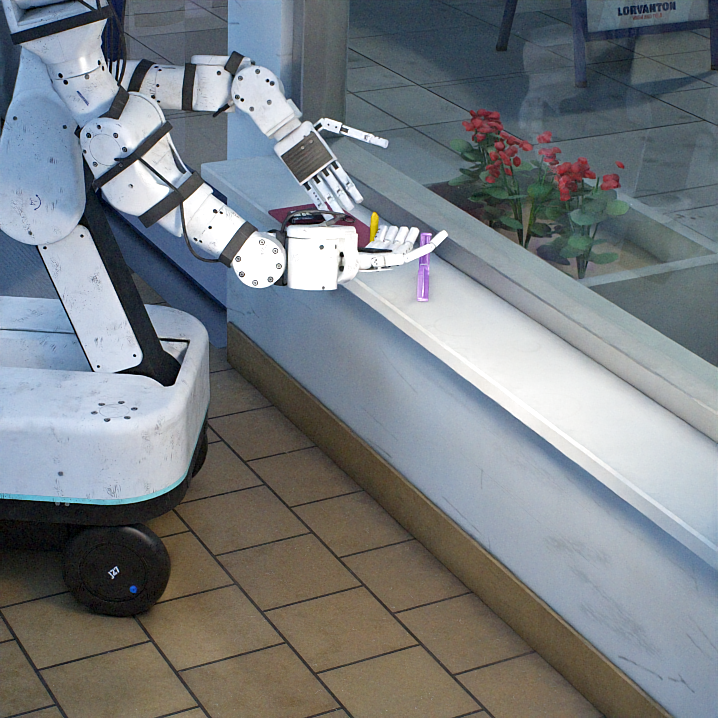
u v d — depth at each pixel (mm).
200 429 3182
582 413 2584
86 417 2898
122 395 2975
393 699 2863
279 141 3058
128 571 3007
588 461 2476
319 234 2673
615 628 2784
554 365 2730
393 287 2990
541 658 2981
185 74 3038
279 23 3473
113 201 2674
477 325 2858
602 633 2820
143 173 2641
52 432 2886
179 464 2993
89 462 2903
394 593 3148
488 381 2681
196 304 4269
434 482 3234
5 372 3045
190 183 2675
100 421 2889
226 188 3440
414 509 3301
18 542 3134
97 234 2979
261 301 3786
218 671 2916
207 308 4250
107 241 3018
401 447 3326
